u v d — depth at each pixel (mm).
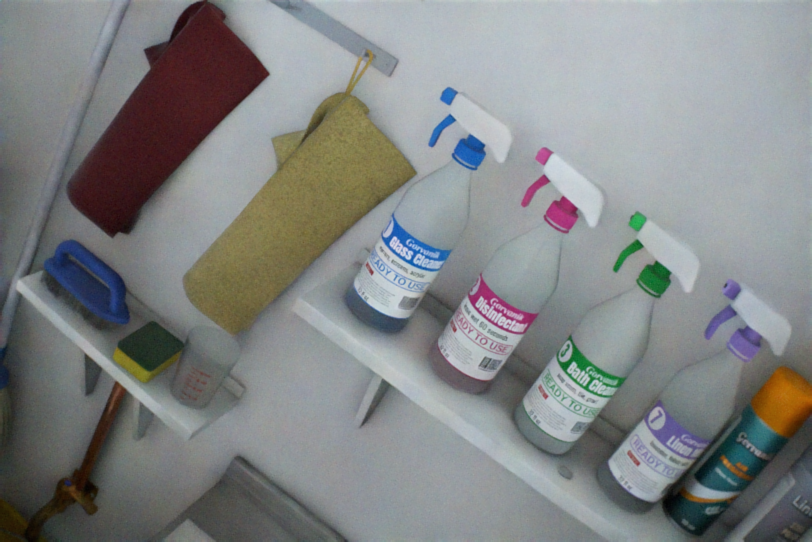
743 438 834
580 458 917
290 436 1188
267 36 1075
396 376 900
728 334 904
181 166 1172
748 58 838
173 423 1104
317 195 1047
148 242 1225
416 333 989
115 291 1159
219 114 1121
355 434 1141
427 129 1010
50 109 1258
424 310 1050
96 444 1321
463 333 904
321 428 1162
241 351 1193
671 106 885
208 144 1145
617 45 896
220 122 1130
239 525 1171
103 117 1215
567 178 850
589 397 857
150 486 1333
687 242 906
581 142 935
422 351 959
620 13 888
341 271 1032
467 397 919
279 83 1081
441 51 983
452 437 1079
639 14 879
